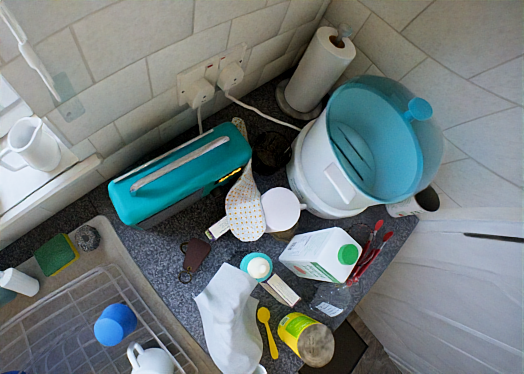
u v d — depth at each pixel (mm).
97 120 358
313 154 450
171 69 372
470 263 510
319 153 424
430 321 725
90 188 528
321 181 440
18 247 472
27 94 231
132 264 482
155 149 583
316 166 442
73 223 510
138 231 514
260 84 662
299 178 501
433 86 387
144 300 453
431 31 350
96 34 235
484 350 631
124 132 436
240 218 454
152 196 392
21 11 157
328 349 338
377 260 493
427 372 916
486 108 347
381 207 550
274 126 628
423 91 407
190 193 413
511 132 344
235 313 328
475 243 476
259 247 510
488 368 662
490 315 554
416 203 449
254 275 368
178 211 495
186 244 504
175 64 368
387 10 387
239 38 411
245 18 370
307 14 477
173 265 489
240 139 439
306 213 543
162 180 403
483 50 320
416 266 648
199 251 496
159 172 372
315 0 441
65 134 332
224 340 334
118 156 494
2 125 407
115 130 412
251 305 446
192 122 590
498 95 333
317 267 350
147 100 401
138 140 494
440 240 536
